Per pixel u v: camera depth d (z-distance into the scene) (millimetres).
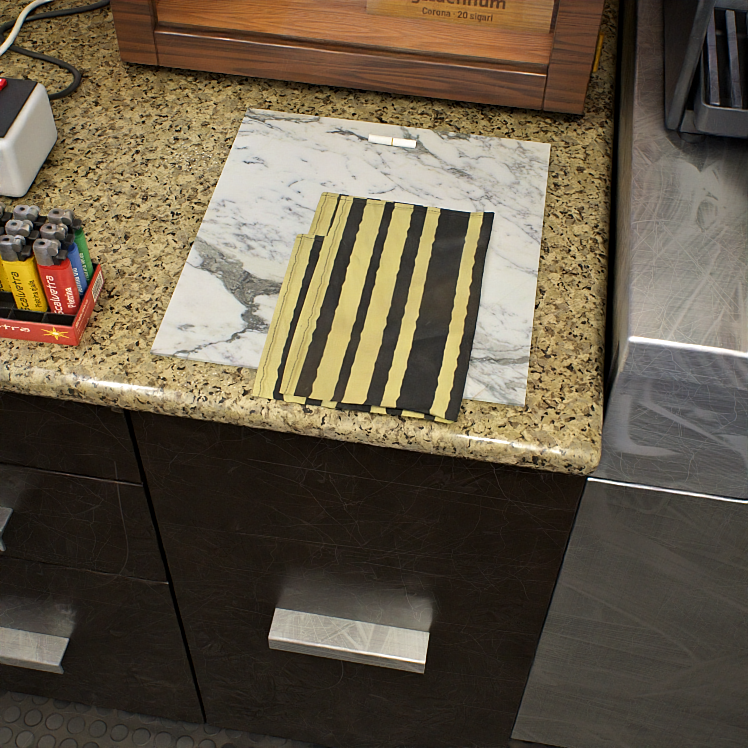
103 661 1294
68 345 858
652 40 1007
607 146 1034
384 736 1326
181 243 935
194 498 978
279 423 827
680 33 893
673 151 902
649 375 791
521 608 1031
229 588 1099
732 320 779
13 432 944
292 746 1484
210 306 883
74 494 1008
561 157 1020
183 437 907
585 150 1028
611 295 921
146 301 890
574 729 1339
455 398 818
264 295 892
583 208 974
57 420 919
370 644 1090
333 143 1021
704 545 989
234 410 827
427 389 825
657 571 1035
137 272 912
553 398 833
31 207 837
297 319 873
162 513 1007
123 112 1051
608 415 872
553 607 1120
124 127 1037
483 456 816
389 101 1071
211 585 1100
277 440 888
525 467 820
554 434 811
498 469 867
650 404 853
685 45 856
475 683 1172
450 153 1015
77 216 955
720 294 796
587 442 806
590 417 822
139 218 955
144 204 967
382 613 1085
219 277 905
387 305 882
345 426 819
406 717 1271
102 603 1174
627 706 1266
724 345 764
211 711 1358
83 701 1404
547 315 889
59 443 946
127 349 856
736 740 1287
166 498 986
